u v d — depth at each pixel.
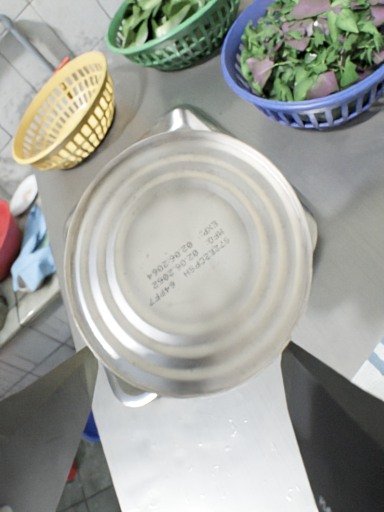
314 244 0.293
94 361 0.120
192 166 0.113
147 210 0.111
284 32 0.353
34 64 1.316
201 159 0.113
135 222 0.111
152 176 0.115
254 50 0.370
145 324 0.097
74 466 1.197
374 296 0.251
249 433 0.271
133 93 0.661
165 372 0.091
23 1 1.171
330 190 0.323
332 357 0.254
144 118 0.598
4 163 1.503
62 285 0.533
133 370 0.093
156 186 0.113
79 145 0.599
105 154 0.623
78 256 0.111
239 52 0.425
